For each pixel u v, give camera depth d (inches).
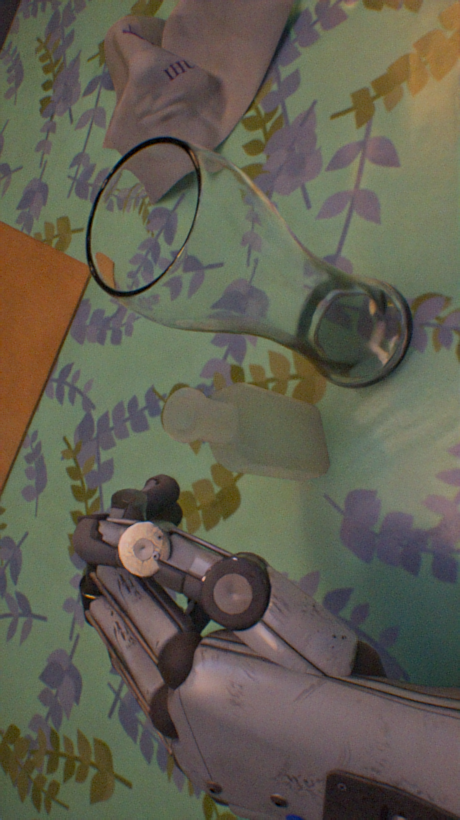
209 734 8.06
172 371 20.84
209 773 8.45
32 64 29.66
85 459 22.80
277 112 19.85
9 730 22.96
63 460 23.55
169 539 8.76
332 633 8.09
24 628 23.37
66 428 23.75
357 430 16.41
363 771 7.40
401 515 15.33
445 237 15.79
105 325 23.32
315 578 16.46
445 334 15.39
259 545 17.68
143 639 8.69
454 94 16.26
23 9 31.06
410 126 16.89
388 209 16.89
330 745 7.46
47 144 27.74
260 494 17.93
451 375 15.13
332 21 19.09
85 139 26.03
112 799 19.46
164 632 8.50
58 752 21.24
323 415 17.10
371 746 7.35
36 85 29.13
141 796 18.80
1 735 23.20
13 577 24.27
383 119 17.44
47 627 22.60
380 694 7.61
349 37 18.60
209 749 8.20
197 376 20.13
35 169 28.01
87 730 20.58
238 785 8.31
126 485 21.30
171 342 21.08
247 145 20.41
